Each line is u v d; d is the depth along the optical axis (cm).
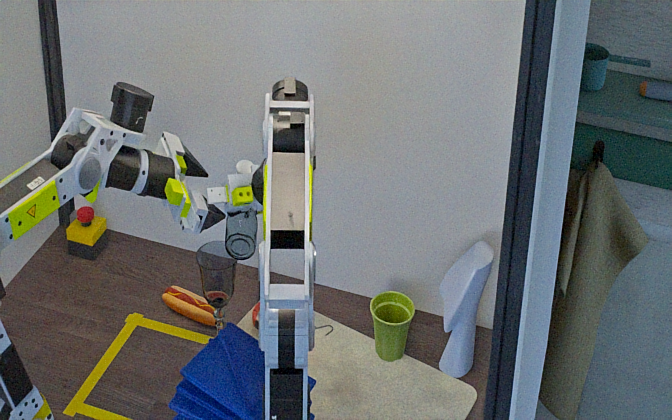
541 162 101.8
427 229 211.3
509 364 111.9
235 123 216.5
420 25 195.0
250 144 217.3
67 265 227.1
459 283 195.0
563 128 139.2
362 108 205.6
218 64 212.4
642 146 230.2
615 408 259.8
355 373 202.3
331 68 204.4
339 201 215.5
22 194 149.3
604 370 256.7
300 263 224.8
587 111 215.4
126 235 236.9
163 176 166.3
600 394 259.7
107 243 233.7
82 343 207.0
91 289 220.7
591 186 231.5
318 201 217.2
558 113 118.0
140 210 233.5
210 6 207.9
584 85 218.1
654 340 248.9
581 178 233.2
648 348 250.3
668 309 244.6
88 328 210.7
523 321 109.3
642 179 233.1
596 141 233.1
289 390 147.0
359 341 209.9
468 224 207.8
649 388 254.3
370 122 206.2
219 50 211.1
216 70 213.1
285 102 157.7
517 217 105.7
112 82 222.6
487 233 207.2
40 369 200.5
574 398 250.9
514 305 108.9
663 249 239.3
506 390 113.3
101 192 235.1
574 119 184.7
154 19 213.3
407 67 199.1
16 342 206.4
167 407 193.7
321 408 194.3
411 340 211.6
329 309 218.5
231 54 210.5
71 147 153.9
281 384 146.7
